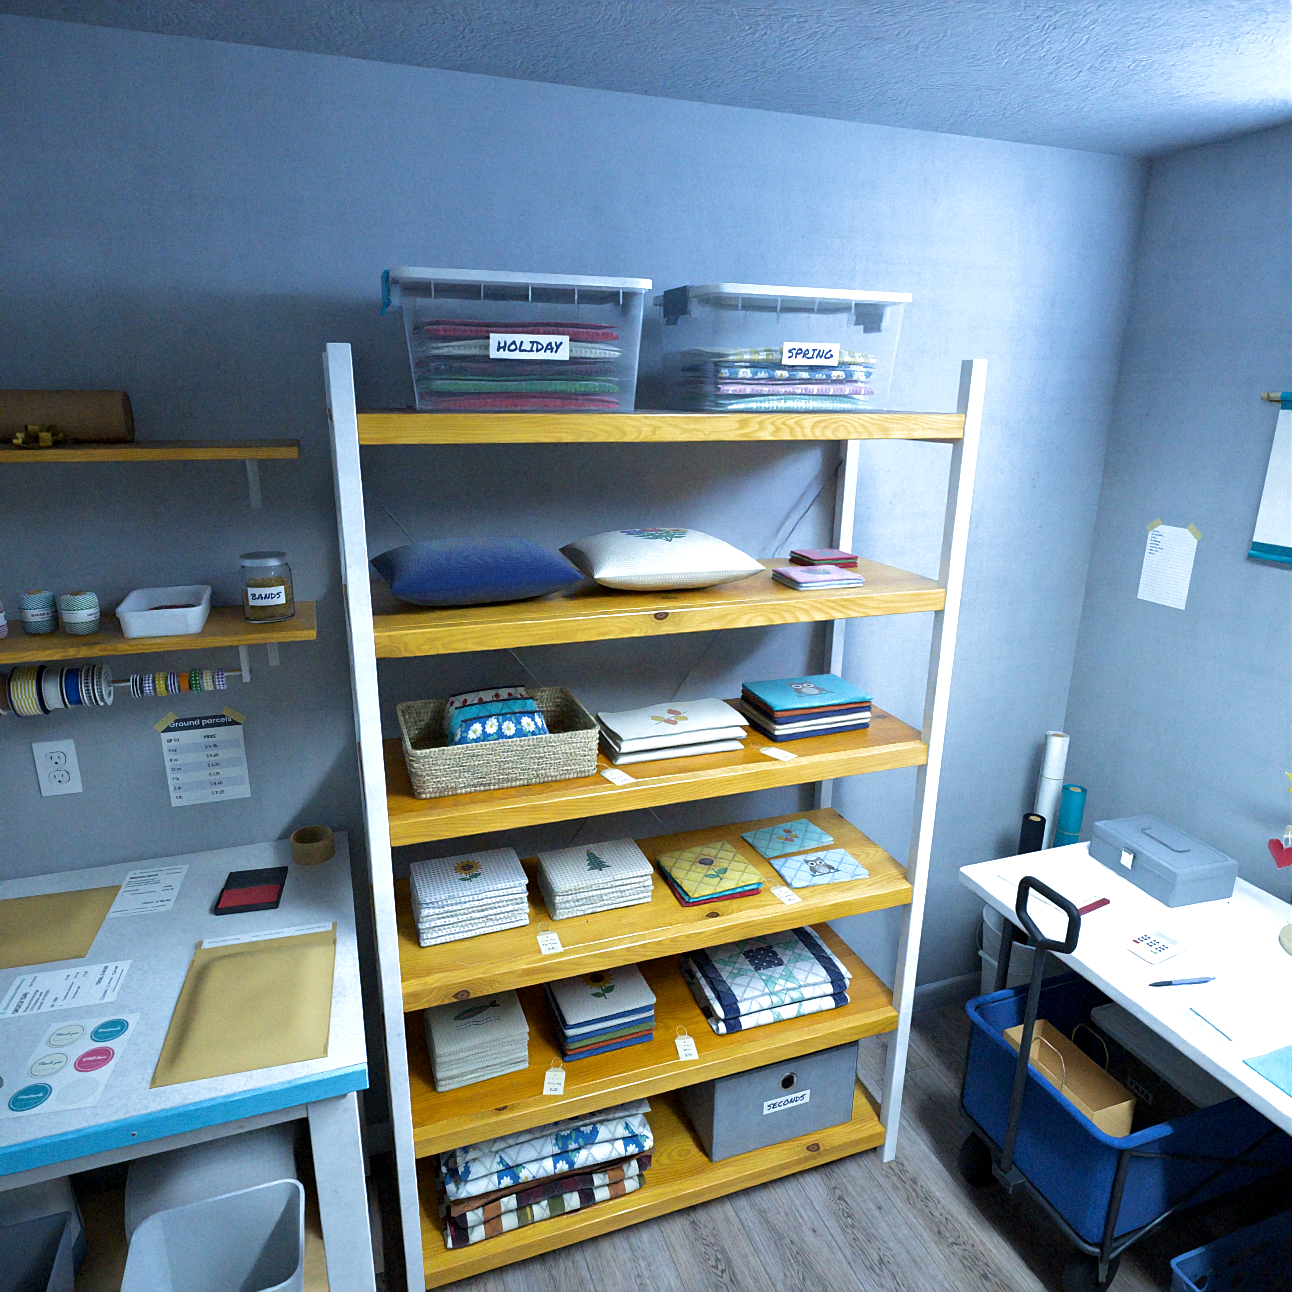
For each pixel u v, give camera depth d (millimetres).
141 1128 1175
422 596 1485
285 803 1890
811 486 2114
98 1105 1195
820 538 2161
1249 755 2088
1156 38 1443
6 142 1438
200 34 1469
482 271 1371
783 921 1868
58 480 1590
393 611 1549
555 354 1458
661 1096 2257
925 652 2368
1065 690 2582
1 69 1412
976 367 1654
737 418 1523
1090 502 2421
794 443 2068
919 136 1967
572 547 1792
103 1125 1163
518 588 1550
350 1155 1355
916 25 1402
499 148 1687
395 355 1723
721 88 1705
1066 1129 1764
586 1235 1920
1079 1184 1744
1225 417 2072
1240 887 2050
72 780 1729
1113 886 2048
